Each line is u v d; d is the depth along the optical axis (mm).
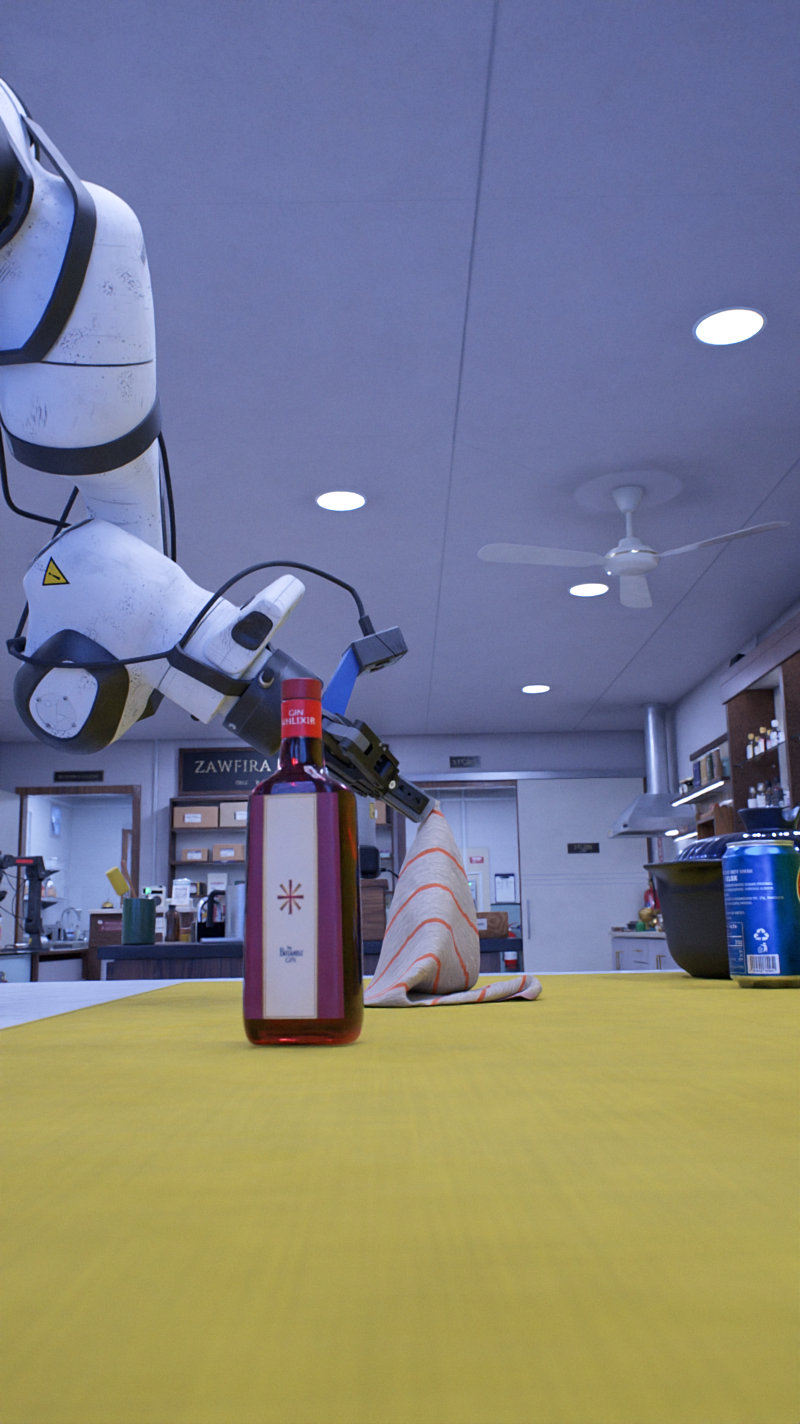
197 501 4245
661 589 5471
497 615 5870
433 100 2215
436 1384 133
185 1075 428
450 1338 148
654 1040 524
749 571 5217
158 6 1978
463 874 898
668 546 4851
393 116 2256
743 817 1164
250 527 4527
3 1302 166
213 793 9286
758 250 2729
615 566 4140
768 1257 181
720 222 2618
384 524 4523
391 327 3046
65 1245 196
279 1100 360
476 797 13073
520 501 4307
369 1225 205
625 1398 128
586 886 9116
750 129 2313
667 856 8655
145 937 2563
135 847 9232
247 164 2389
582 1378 134
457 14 2008
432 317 3000
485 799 13054
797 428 3717
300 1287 170
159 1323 155
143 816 9284
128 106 2215
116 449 792
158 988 1127
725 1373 134
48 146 729
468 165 2405
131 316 762
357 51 2088
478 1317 155
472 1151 271
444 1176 244
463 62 2119
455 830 13005
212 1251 190
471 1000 800
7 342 755
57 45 2060
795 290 2905
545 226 2620
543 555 4073
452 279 2826
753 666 5518
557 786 9261
